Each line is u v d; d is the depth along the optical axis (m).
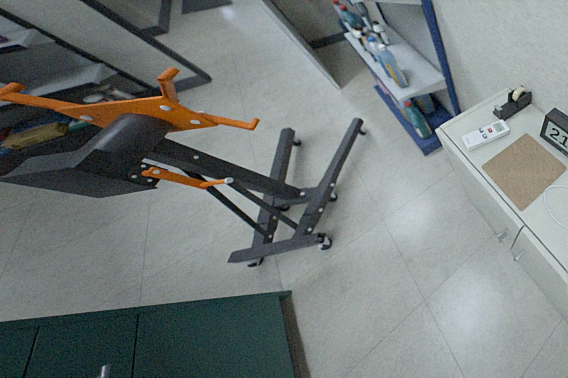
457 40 0.941
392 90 1.158
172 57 1.804
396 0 0.824
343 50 2.430
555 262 0.461
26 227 1.245
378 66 1.283
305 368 0.939
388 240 1.257
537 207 0.530
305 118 1.805
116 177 0.622
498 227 0.900
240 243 1.226
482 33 0.755
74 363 0.503
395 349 0.982
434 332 1.021
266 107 1.868
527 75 0.693
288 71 2.176
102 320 0.571
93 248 1.191
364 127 1.764
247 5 3.044
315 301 1.078
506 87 0.803
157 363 0.603
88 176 0.586
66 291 1.075
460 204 1.398
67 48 1.462
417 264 1.188
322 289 1.109
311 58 1.735
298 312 1.051
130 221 1.280
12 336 0.464
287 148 1.475
